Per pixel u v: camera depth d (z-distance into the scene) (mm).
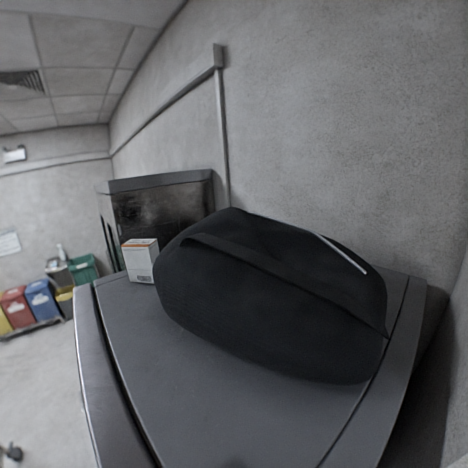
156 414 172
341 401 170
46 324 2224
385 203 426
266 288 248
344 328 195
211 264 295
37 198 2301
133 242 450
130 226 736
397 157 375
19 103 1267
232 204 883
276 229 347
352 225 508
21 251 2239
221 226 350
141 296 405
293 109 548
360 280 264
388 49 301
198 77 782
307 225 623
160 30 958
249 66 612
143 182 735
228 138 798
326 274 276
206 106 850
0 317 1823
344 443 126
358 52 353
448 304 326
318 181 557
